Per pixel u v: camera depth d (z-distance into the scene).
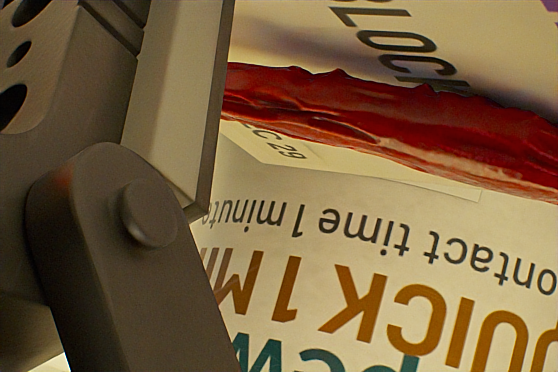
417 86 0.154
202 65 0.101
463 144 0.151
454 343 0.267
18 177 0.081
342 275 0.273
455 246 0.272
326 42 0.153
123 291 0.076
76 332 0.075
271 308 0.277
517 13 0.129
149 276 0.079
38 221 0.078
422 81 0.157
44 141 0.085
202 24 0.104
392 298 0.269
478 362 0.267
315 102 0.152
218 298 0.289
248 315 0.280
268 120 0.156
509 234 0.274
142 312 0.077
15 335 0.080
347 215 0.277
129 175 0.083
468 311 0.269
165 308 0.079
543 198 0.157
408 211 0.274
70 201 0.076
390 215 0.275
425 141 0.150
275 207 0.288
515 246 0.274
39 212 0.078
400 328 0.267
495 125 0.150
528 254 0.275
